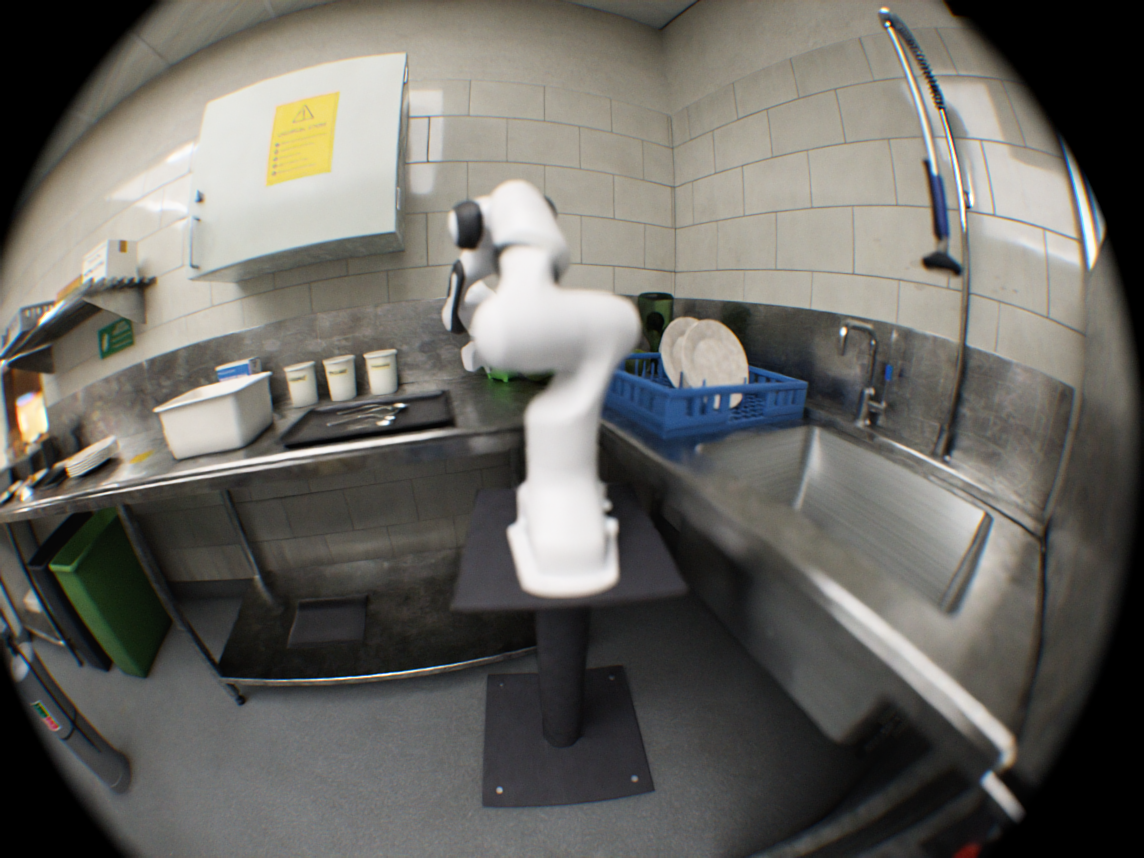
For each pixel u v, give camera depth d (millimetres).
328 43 640
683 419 716
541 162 1158
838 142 590
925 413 579
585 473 540
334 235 765
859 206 624
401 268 1151
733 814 592
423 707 981
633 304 1473
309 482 1286
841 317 782
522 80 988
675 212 1394
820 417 825
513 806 683
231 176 563
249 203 626
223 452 674
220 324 948
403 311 1191
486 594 486
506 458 1549
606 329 479
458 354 1315
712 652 1176
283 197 664
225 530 1191
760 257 1034
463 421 838
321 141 639
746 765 732
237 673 770
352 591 1253
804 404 851
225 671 756
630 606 1444
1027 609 140
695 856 498
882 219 572
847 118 518
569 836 604
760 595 511
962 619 196
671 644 1237
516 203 491
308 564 1392
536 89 1021
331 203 727
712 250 1247
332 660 935
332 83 564
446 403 933
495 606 467
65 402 571
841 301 784
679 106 1133
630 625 1345
